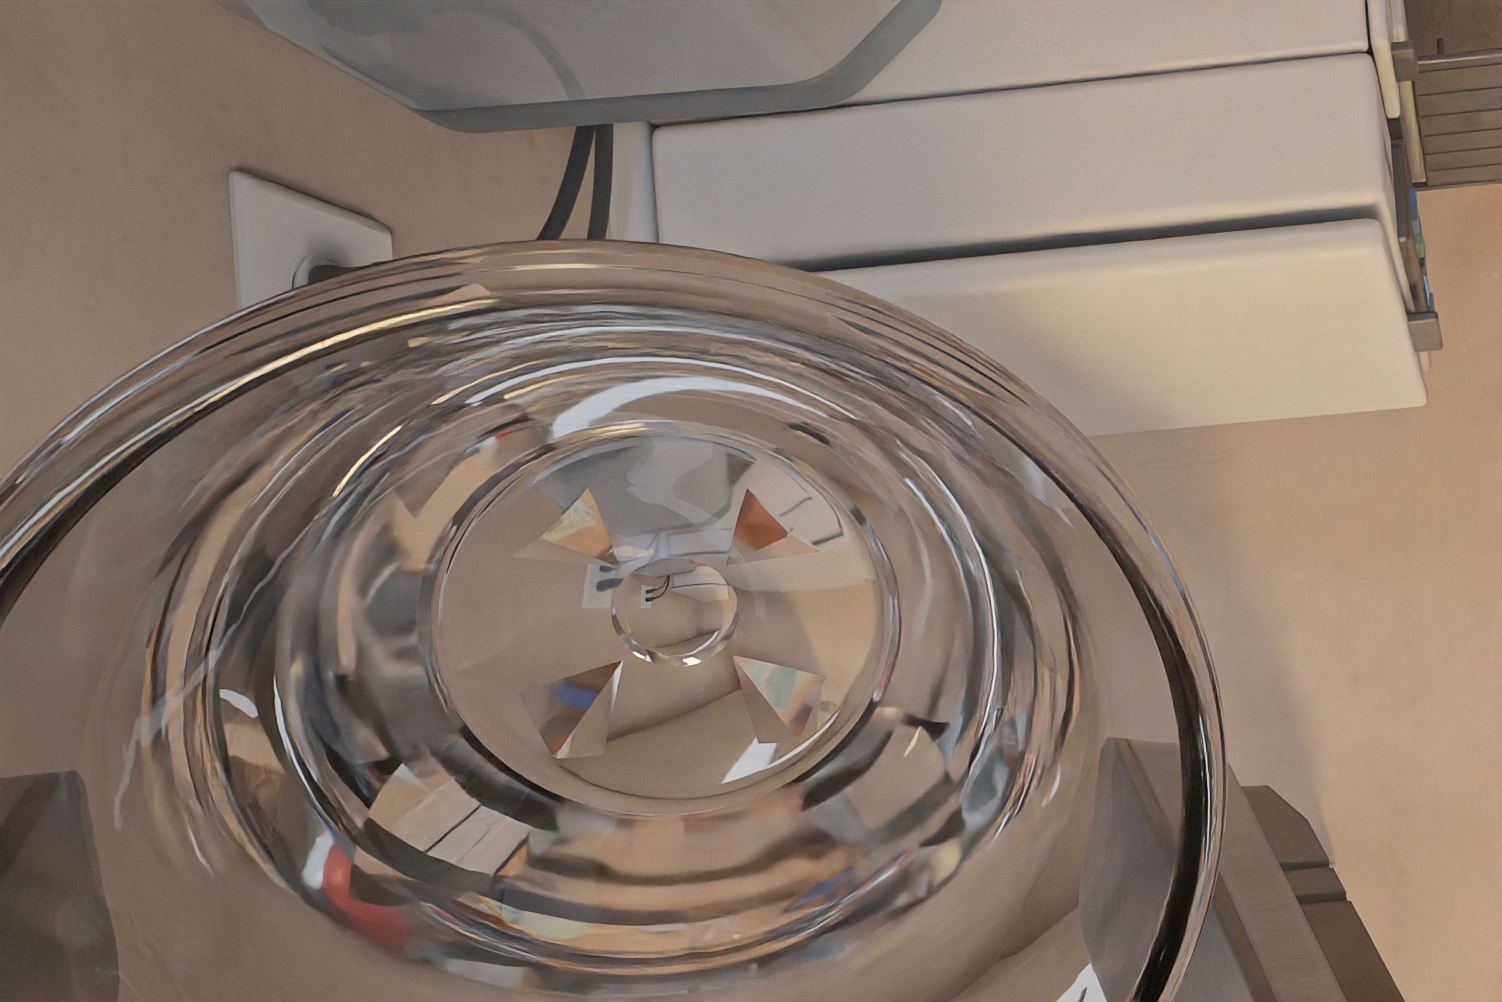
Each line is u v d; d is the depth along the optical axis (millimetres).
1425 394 945
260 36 503
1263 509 1050
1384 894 1042
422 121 581
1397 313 679
